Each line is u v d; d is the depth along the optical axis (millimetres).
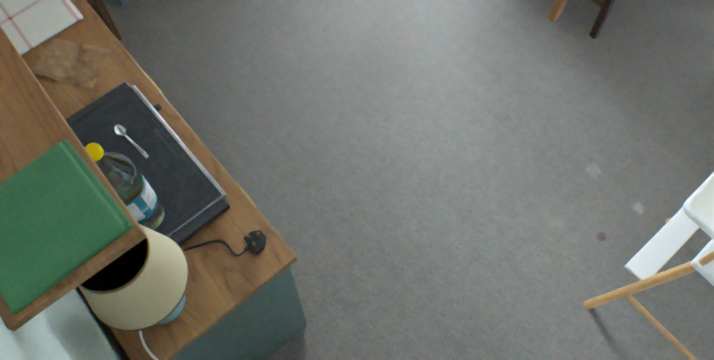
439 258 2256
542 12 2796
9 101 983
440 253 2265
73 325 1157
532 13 2794
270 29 2777
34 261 851
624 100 2567
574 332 2124
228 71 2671
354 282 2219
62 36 1726
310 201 2373
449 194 2377
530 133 2499
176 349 1317
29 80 1002
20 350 805
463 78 2633
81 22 1749
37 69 1651
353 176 2421
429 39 2735
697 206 1545
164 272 1109
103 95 1589
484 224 2317
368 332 2135
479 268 2237
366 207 2357
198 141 1558
